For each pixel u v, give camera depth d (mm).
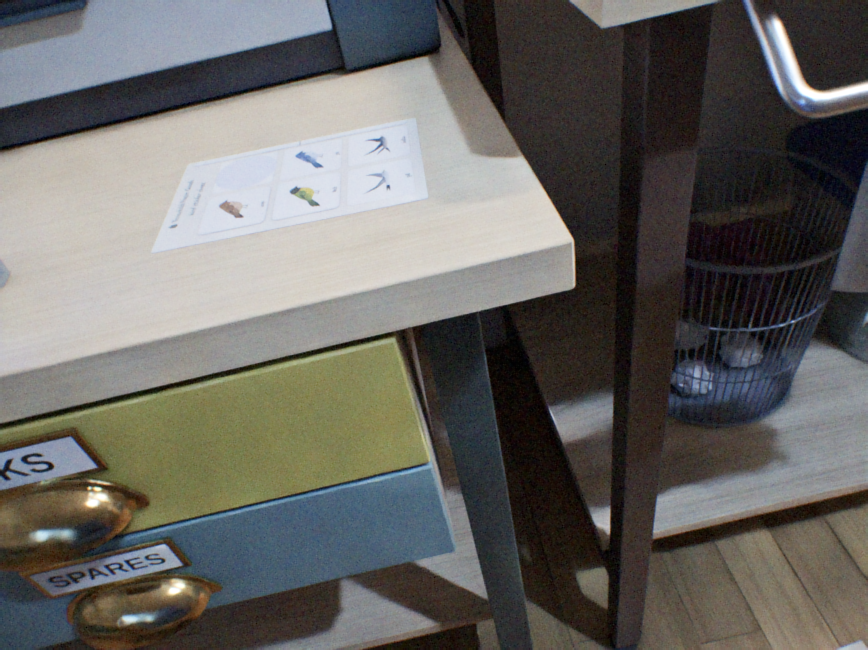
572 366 995
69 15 433
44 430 316
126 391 307
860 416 843
